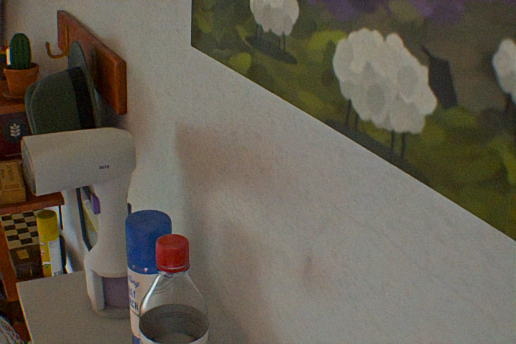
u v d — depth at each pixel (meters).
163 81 0.852
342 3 0.431
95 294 0.899
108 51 1.059
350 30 0.429
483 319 0.378
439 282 0.413
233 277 0.732
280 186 0.597
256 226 0.656
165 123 0.869
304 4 0.475
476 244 0.377
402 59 0.385
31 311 0.915
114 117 1.120
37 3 1.815
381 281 0.473
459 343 0.401
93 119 1.069
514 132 0.313
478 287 0.380
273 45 0.528
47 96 1.052
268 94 0.591
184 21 0.754
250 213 0.664
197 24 0.668
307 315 0.585
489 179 0.335
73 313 0.920
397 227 0.447
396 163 0.407
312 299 0.572
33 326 0.882
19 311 2.830
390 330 0.470
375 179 0.463
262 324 0.679
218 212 0.743
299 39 0.490
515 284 0.351
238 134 0.663
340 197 0.508
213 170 0.738
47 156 0.773
